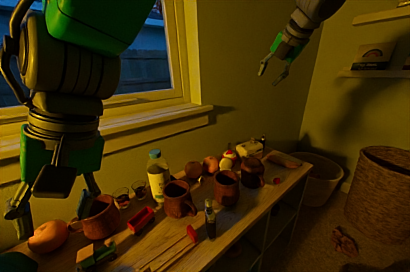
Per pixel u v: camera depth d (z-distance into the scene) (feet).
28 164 0.522
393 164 3.452
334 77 4.026
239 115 2.917
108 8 0.395
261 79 3.009
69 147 0.551
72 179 0.453
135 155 1.908
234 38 2.318
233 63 2.450
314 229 3.519
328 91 4.203
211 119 2.510
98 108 0.614
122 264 1.247
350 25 3.558
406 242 3.200
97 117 0.702
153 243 1.389
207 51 2.102
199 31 1.949
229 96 2.609
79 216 0.781
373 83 3.515
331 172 4.258
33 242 1.245
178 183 1.695
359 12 3.400
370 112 3.676
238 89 2.694
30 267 1.180
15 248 1.391
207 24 1.988
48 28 0.419
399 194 2.722
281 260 2.983
